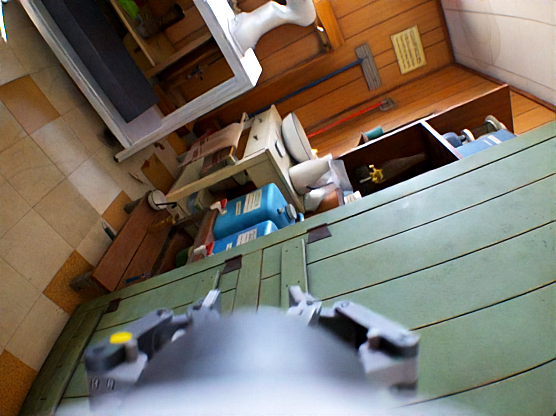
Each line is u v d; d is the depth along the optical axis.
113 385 0.104
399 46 2.115
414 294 0.497
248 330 0.070
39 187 1.105
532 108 1.339
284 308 0.595
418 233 0.593
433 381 0.381
